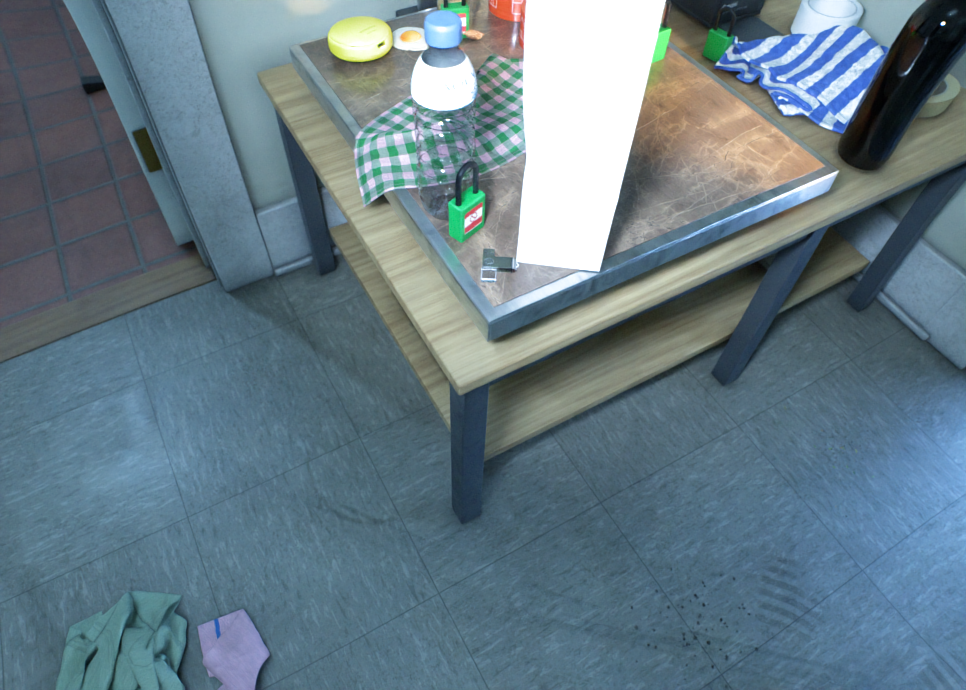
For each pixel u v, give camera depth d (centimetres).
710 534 104.3
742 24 112.0
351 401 117.7
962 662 93.5
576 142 55.7
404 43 91.3
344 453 111.7
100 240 140.4
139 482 108.0
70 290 132.0
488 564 101.0
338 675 91.6
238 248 125.5
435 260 70.7
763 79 100.2
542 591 98.8
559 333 72.6
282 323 127.8
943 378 122.5
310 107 96.3
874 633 95.3
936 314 123.6
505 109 82.7
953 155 92.8
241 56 100.7
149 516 104.6
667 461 111.7
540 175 58.7
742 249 80.6
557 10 46.8
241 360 122.5
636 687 91.2
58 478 108.0
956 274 117.3
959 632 95.8
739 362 114.7
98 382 119.2
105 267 135.8
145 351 123.4
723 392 120.0
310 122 94.2
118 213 145.3
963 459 112.5
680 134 80.8
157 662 88.3
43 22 193.6
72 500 105.8
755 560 101.9
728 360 116.2
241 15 95.9
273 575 99.6
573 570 100.7
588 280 67.1
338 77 87.0
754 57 103.3
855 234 133.5
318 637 94.5
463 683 91.3
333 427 114.6
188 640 93.8
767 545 103.3
